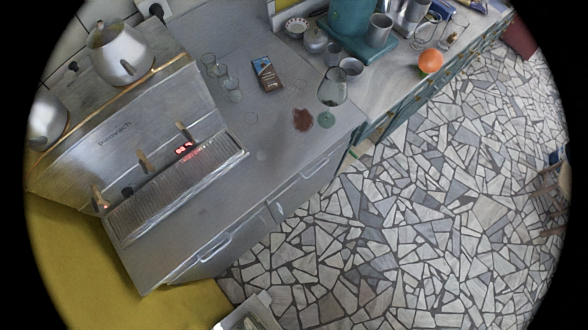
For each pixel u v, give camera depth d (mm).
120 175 621
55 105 423
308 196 1463
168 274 684
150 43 544
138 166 647
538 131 1890
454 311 1424
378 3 1018
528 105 1984
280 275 1501
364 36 972
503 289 1461
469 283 1481
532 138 1862
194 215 743
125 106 484
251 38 979
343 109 877
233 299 1450
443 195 1684
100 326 491
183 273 855
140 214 684
